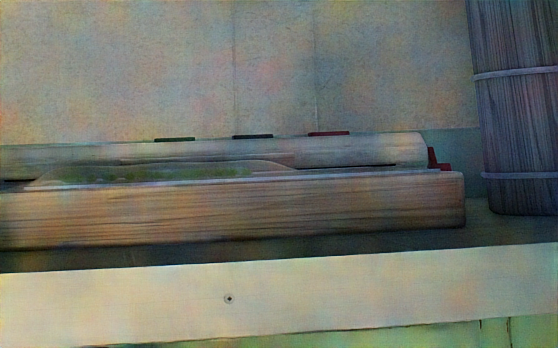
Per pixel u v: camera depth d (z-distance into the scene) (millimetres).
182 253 718
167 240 787
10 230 768
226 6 1253
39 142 1201
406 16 1289
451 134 1253
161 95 1230
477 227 832
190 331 639
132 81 1225
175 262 661
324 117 1260
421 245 707
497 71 938
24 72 1205
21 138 1198
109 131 1215
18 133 1198
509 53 930
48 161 1003
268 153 1039
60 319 626
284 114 1252
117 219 782
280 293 650
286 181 808
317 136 1072
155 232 786
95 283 632
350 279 658
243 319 645
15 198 771
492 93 952
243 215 799
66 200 777
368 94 1272
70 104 1211
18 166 997
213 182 816
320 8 1272
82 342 627
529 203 919
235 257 679
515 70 921
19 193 773
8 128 1196
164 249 753
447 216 825
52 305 626
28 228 771
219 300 643
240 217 798
